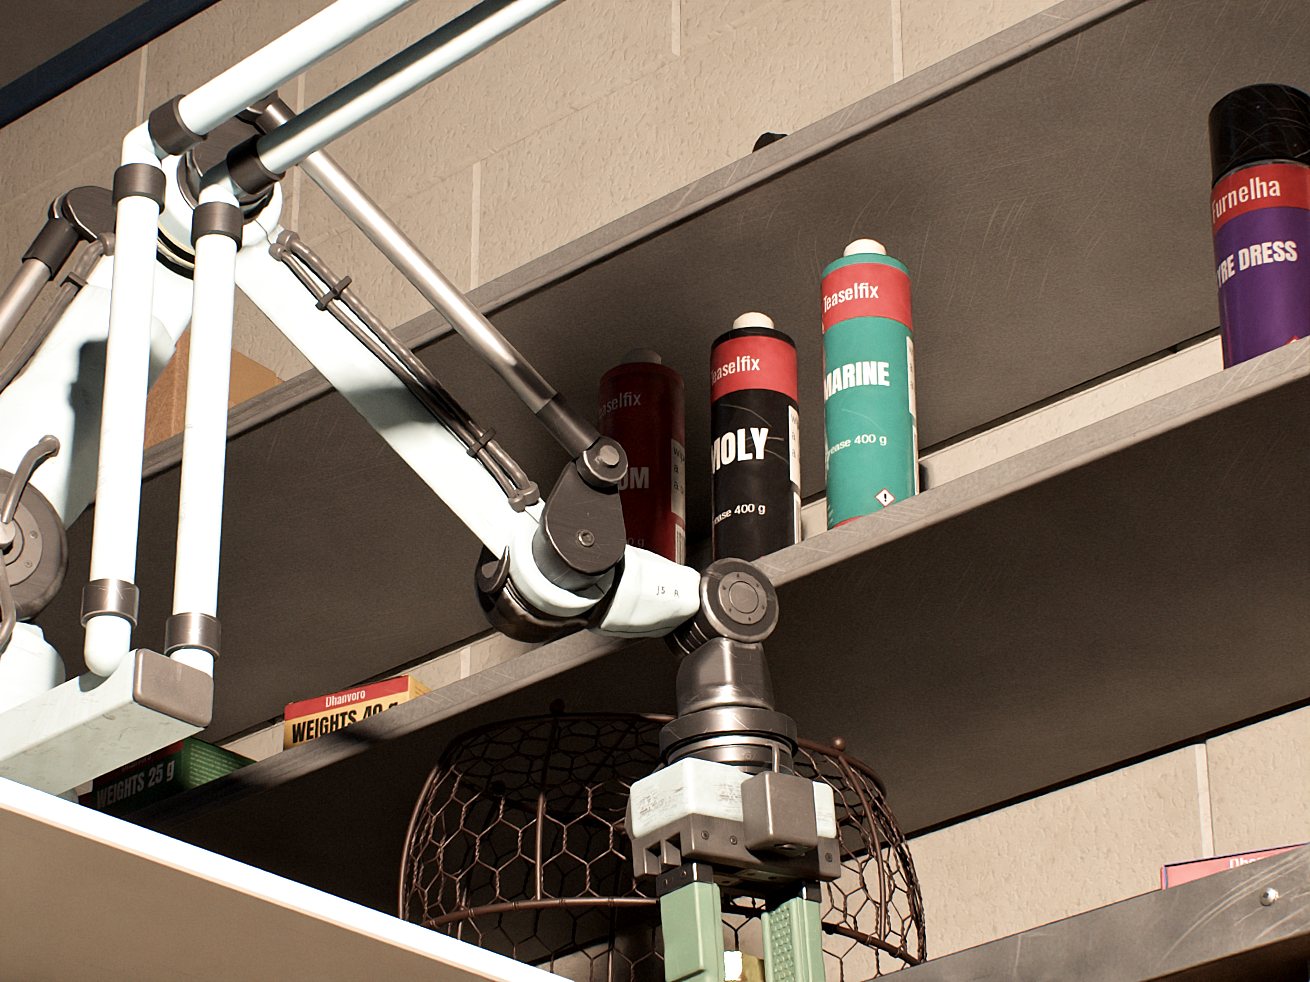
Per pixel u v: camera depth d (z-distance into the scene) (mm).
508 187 3129
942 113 2311
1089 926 1661
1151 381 2572
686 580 1956
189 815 2541
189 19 3546
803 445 2679
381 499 2750
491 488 1920
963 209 2407
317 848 2592
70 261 3542
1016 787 2500
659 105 3031
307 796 2514
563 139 3101
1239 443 2089
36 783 1634
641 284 2487
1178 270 2471
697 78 3011
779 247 2447
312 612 2912
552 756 2457
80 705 1586
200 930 1575
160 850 1512
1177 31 2235
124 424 1621
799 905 1930
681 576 1956
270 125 1910
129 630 1584
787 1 2975
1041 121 2319
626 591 1937
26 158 3658
